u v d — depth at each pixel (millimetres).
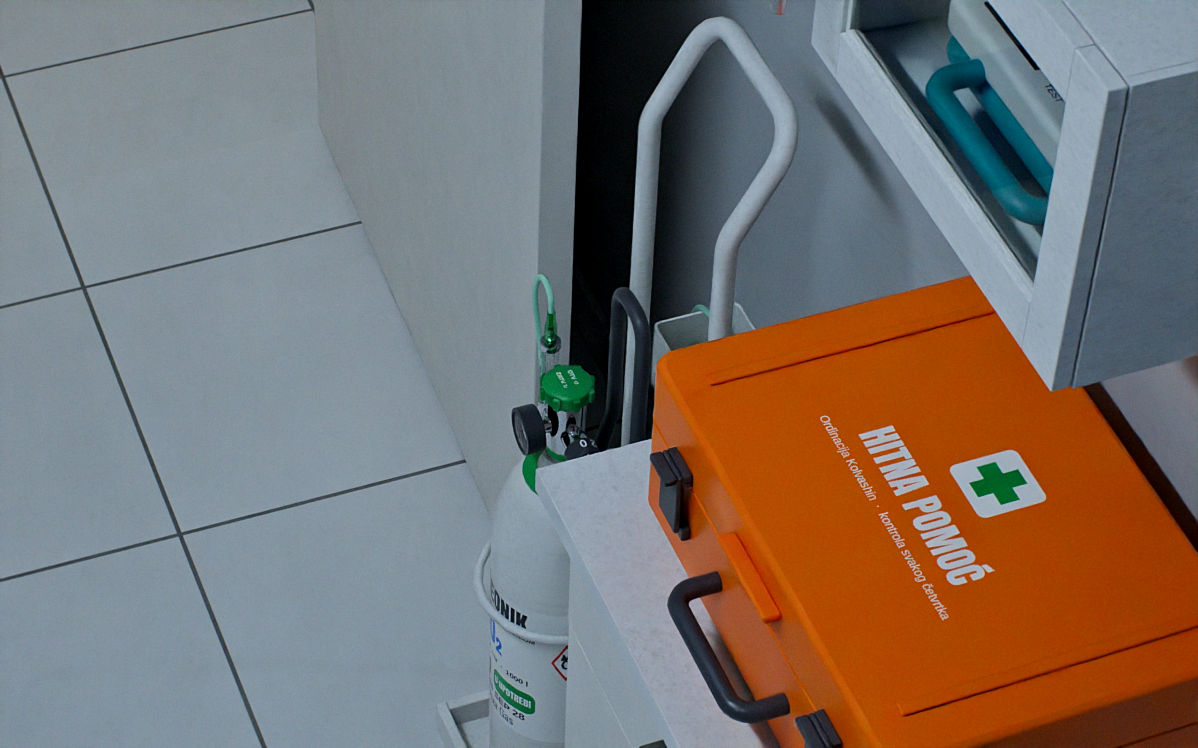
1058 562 2251
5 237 3928
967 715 2145
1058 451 2333
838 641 2190
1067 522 2280
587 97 3603
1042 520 2281
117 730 3362
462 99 3282
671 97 2781
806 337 2413
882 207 2828
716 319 2741
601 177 3627
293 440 3687
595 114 3590
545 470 2531
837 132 2889
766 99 2652
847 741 2172
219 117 4111
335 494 3627
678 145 3334
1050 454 2330
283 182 4021
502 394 3401
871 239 2873
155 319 3829
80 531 3570
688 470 2365
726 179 3214
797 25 2919
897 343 2412
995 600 2223
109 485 3624
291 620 3485
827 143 2920
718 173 3233
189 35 4236
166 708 3387
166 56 4201
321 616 3491
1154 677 2175
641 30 3358
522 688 3095
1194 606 2224
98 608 3487
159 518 3589
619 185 3568
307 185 4018
